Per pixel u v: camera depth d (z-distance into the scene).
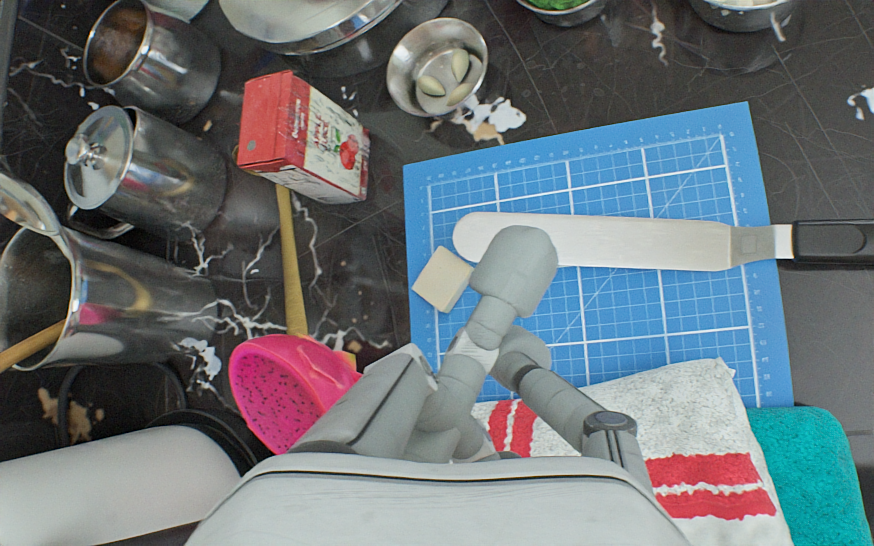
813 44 0.330
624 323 0.355
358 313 0.433
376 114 0.451
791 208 0.325
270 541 0.053
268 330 0.463
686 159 0.352
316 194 0.426
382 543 0.053
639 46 0.375
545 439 0.311
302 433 0.371
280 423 0.382
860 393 0.297
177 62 0.476
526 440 0.319
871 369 0.297
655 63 0.370
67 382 0.457
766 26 0.335
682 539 0.060
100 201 0.419
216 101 0.525
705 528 0.262
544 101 0.397
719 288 0.335
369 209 0.441
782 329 0.317
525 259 0.177
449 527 0.055
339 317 0.439
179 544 0.278
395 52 0.412
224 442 0.436
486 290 0.179
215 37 0.540
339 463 0.064
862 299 0.303
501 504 0.058
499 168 0.402
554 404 0.171
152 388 0.508
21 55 0.453
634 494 0.060
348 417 0.087
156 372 0.509
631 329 0.352
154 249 0.531
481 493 0.059
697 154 0.350
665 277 0.348
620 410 0.294
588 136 0.380
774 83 0.338
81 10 0.513
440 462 0.160
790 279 0.321
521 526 0.055
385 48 0.436
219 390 0.476
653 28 0.373
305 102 0.370
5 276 0.393
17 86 0.449
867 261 0.292
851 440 0.296
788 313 0.319
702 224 0.338
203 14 0.553
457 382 0.171
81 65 0.510
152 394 0.507
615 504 0.057
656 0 0.374
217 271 0.494
